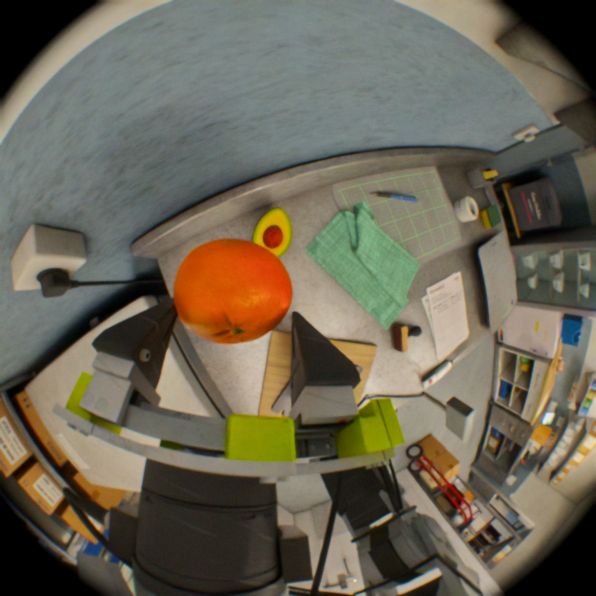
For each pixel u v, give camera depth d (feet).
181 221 0.829
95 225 0.493
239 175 0.797
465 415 1.839
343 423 0.254
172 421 0.181
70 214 0.338
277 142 0.654
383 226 1.238
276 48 0.216
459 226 1.343
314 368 0.265
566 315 2.429
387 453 0.205
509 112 0.405
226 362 1.184
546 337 2.933
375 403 0.246
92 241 0.558
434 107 0.529
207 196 0.846
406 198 1.212
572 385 2.052
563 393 2.532
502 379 4.997
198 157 0.541
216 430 0.192
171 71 0.176
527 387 3.724
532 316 3.456
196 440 0.174
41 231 0.245
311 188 1.117
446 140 0.910
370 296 1.271
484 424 6.125
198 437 0.178
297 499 4.808
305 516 4.655
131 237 0.771
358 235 1.164
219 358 1.176
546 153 0.985
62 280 0.380
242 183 0.884
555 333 2.568
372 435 0.205
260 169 0.822
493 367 5.573
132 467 1.128
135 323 0.247
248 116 0.449
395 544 0.206
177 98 0.262
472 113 0.529
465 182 1.335
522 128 0.536
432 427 5.254
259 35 0.165
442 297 1.362
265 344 1.209
